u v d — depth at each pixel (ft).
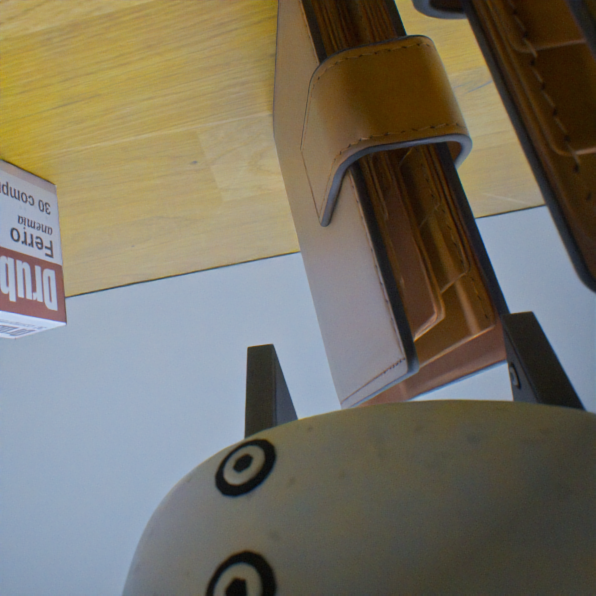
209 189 0.900
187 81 0.640
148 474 1.148
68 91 0.627
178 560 0.230
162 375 1.206
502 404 0.234
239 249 1.175
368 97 0.386
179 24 0.557
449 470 0.208
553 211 0.225
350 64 0.397
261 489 0.229
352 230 0.415
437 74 0.388
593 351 1.080
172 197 0.907
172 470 1.142
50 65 0.584
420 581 0.183
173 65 0.611
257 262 1.248
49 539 1.143
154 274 1.246
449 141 0.410
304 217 0.618
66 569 1.121
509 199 1.123
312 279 0.646
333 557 0.196
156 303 1.259
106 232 0.998
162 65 0.609
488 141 0.882
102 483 1.159
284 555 0.204
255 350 0.348
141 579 0.243
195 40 0.581
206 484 0.250
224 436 1.145
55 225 0.785
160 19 0.547
